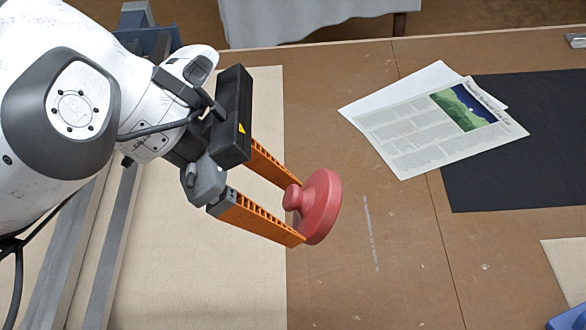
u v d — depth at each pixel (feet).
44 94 1.301
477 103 3.996
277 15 8.127
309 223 2.023
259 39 8.231
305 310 2.973
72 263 3.134
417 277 3.057
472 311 2.892
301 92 4.258
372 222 3.342
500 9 10.177
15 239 1.679
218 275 3.166
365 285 3.048
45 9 1.470
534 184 3.441
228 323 2.953
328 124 3.980
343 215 3.397
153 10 11.185
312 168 3.692
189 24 10.699
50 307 2.963
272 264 3.188
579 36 4.440
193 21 10.763
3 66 1.366
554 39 4.466
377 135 3.852
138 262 3.269
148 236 3.398
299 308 2.984
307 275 3.122
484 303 2.917
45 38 1.441
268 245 3.283
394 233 3.273
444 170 3.579
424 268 3.093
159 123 1.648
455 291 2.980
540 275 3.005
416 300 2.961
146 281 3.175
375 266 3.127
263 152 2.118
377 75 4.327
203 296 3.079
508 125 3.817
